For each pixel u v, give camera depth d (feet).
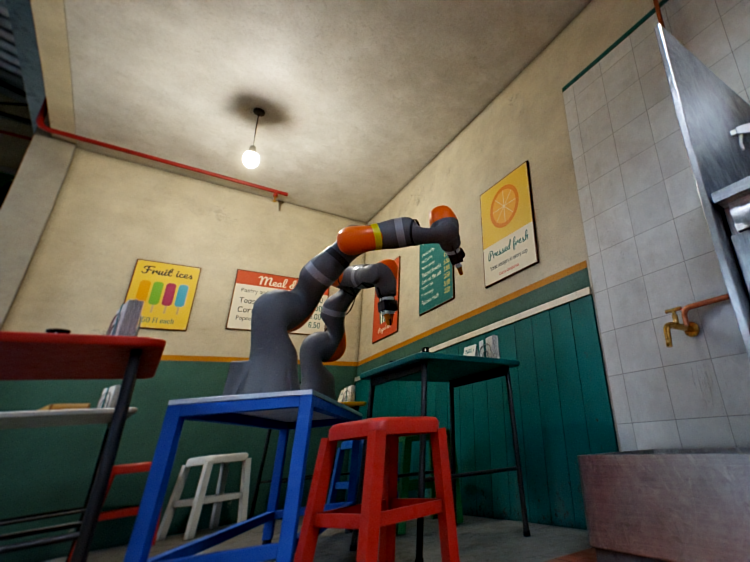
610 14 8.223
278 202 14.510
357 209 15.353
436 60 9.728
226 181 13.430
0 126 17.652
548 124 8.985
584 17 8.794
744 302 3.331
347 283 7.781
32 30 11.707
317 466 4.679
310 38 9.095
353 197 14.623
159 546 8.943
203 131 11.426
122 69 9.667
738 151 4.657
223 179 13.331
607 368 6.618
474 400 8.965
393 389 11.842
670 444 5.663
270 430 11.098
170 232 12.367
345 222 15.773
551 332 7.646
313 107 10.814
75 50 9.249
